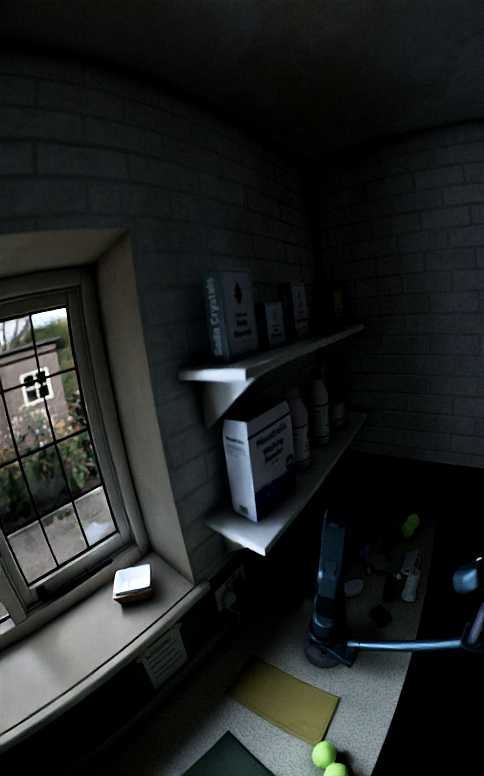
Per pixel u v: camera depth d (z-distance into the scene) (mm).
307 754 438
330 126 801
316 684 613
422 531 1033
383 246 1011
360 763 378
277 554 1077
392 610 758
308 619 831
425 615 1183
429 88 504
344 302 1205
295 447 870
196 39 408
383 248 1014
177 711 590
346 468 1397
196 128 647
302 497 758
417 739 754
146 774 414
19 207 356
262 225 902
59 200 412
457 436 963
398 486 1207
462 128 621
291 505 735
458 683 898
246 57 484
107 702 495
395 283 1020
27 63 284
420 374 1035
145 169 546
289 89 613
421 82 491
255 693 623
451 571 1052
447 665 1026
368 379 1213
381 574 913
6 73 260
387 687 534
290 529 1147
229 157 758
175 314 650
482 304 784
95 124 434
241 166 803
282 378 1028
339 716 508
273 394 986
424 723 809
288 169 1037
